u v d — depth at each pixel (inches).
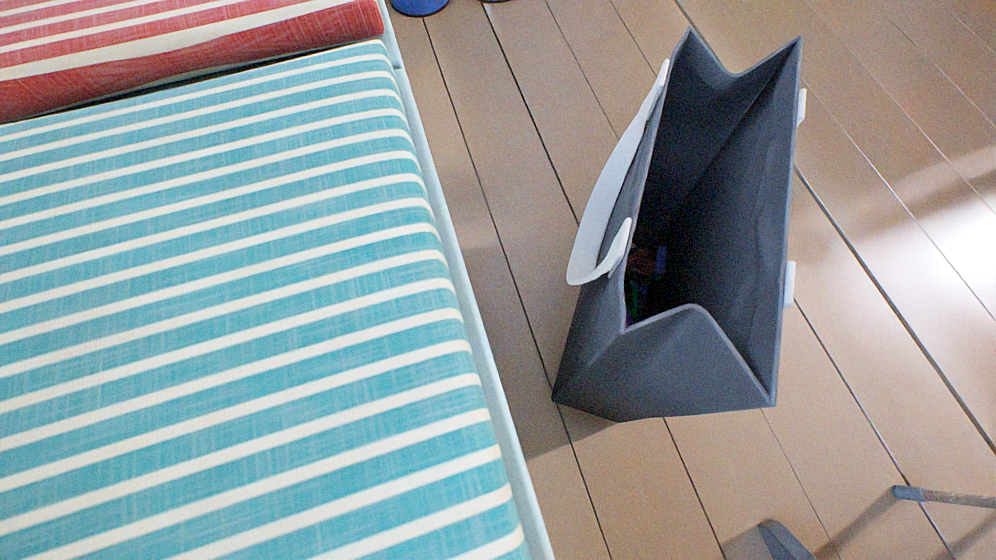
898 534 24.52
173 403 9.00
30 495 8.35
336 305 9.87
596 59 39.45
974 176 34.03
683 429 26.83
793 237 32.05
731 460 26.10
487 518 8.28
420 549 7.96
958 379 27.88
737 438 26.59
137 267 10.26
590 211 22.44
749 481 25.65
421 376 9.28
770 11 41.77
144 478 8.45
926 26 40.75
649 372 15.31
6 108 14.05
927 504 25.09
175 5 14.21
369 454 8.61
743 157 18.71
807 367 28.27
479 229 32.56
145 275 10.18
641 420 27.05
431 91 38.09
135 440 8.72
